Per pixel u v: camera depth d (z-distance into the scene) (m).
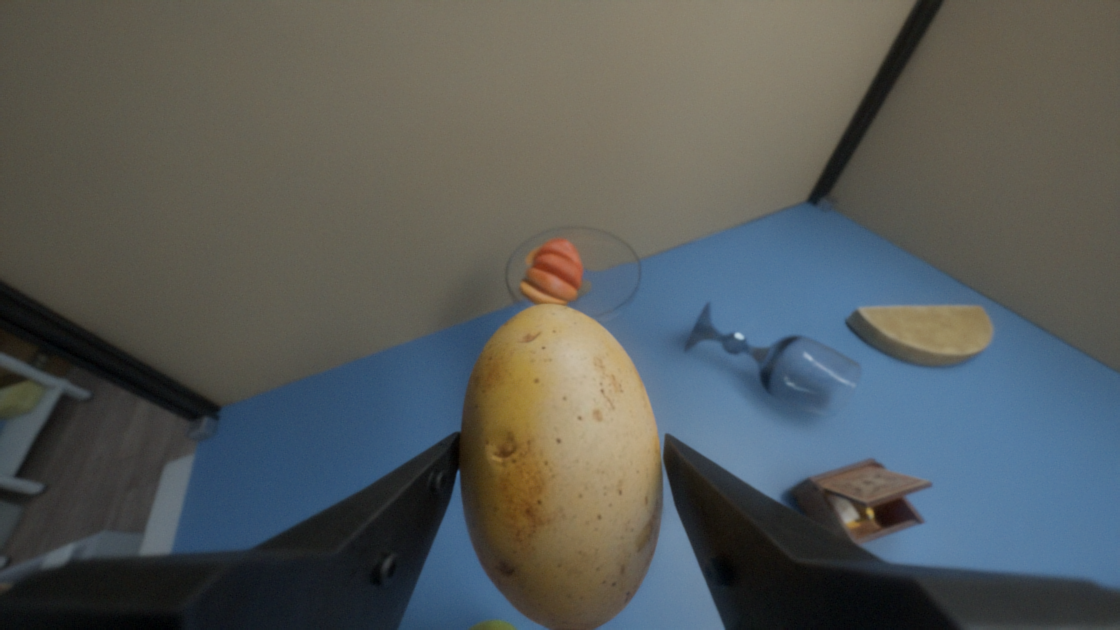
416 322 0.452
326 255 0.344
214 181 0.269
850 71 0.450
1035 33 0.357
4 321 0.261
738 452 0.351
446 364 0.441
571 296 0.286
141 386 0.345
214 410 0.411
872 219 0.550
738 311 0.467
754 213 0.583
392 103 0.280
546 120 0.339
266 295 0.348
